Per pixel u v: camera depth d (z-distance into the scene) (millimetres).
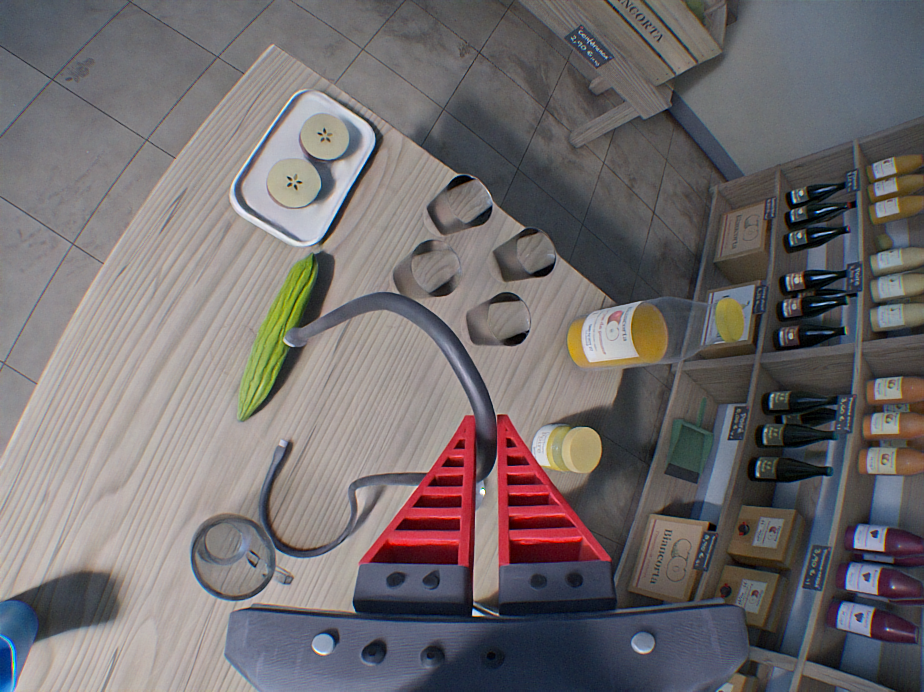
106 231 1123
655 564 1762
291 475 562
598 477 1853
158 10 1202
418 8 1663
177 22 1231
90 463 452
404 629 121
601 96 2102
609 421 1906
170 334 510
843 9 1525
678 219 2275
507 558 141
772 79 1934
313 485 573
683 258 2258
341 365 605
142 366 492
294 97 586
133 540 465
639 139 2199
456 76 1713
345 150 627
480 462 203
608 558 137
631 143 2163
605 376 820
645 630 114
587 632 116
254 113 575
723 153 2445
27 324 1005
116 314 481
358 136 637
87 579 432
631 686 102
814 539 1544
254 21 1354
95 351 467
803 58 1767
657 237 2172
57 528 424
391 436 627
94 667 420
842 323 1848
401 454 632
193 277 527
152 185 1190
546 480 167
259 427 549
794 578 1520
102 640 429
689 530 1714
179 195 524
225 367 537
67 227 1069
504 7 1878
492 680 108
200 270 532
